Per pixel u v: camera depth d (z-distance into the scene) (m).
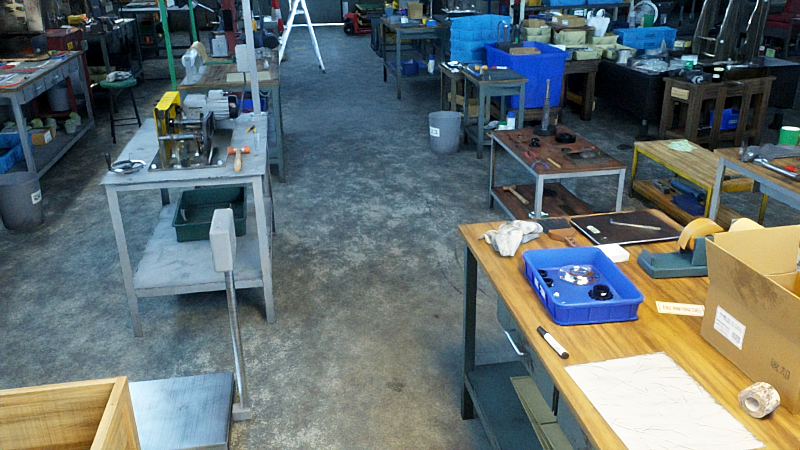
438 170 5.765
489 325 3.454
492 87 5.817
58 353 3.296
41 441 2.169
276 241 4.464
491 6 13.442
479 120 5.907
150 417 2.709
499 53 6.569
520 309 1.938
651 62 6.529
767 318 1.536
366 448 2.640
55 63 5.950
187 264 3.569
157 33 13.674
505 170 5.732
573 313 1.837
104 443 1.886
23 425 2.137
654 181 4.905
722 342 1.712
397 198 5.162
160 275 3.458
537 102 6.559
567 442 2.281
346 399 2.921
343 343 3.324
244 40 8.153
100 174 5.814
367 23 14.284
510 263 2.211
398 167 5.859
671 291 2.022
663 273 2.083
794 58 8.165
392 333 3.400
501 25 7.331
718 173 3.343
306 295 3.779
